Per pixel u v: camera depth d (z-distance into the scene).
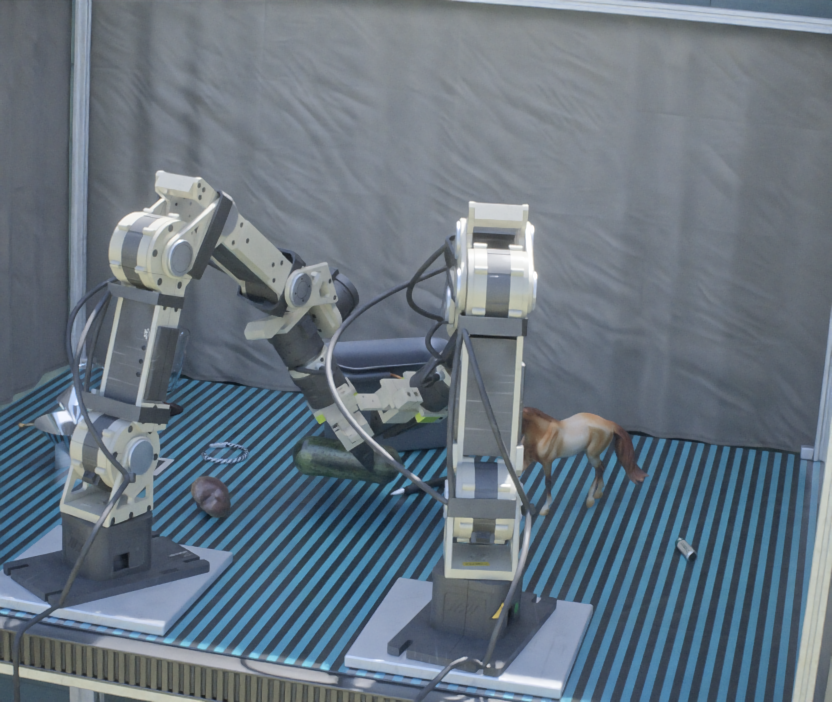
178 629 1.921
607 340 2.666
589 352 2.689
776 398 2.640
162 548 2.083
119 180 2.799
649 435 2.729
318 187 2.724
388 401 2.187
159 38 2.719
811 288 2.578
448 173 2.668
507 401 1.890
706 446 2.652
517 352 1.884
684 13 2.497
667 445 2.647
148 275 1.952
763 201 2.565
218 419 2.649
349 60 2.658
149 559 2.015
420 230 2.700
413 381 2.220
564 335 2.687
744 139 2.542
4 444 2.479
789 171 2.548
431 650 1.853
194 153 2.757
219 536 2.194
